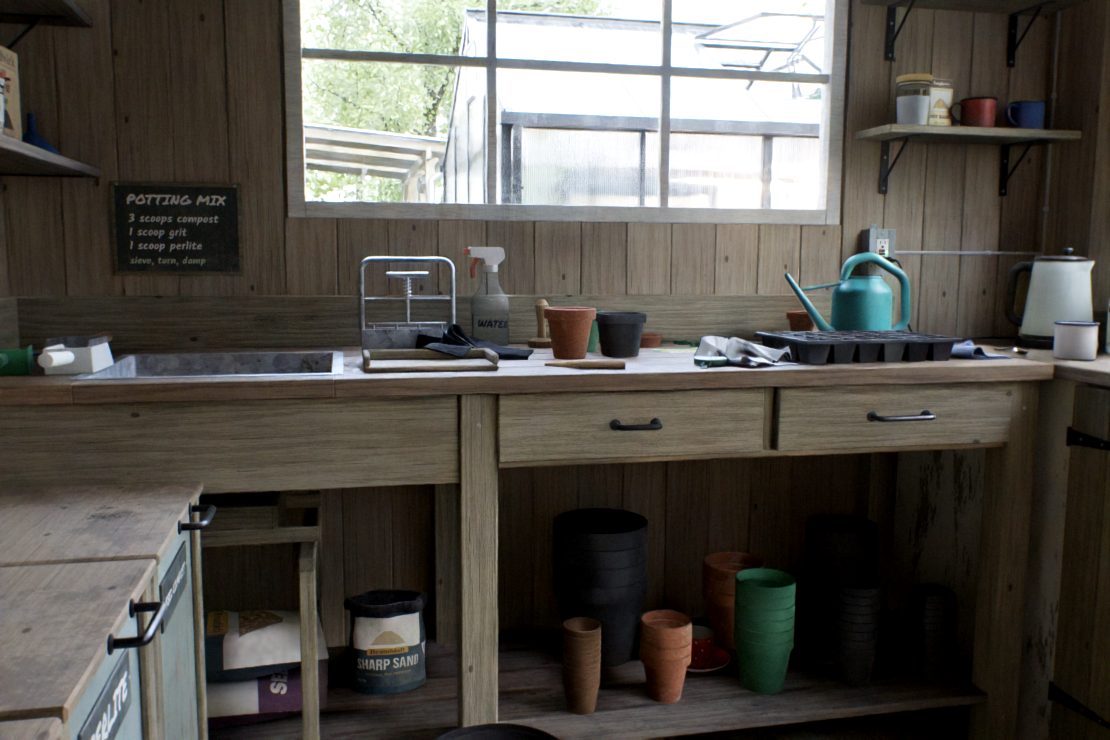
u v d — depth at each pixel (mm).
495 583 1801
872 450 1949
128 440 1640
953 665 2225
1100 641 1904
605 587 2147
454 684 2110
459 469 1773
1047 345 2274
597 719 1955
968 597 2339
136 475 1649
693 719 1958
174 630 1423
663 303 2410
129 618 1131
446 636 2330
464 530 1776
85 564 1171
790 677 2156
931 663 2131
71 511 1409
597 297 2372
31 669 876
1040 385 2084
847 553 2295
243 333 2202
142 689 1178
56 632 961
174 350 2138
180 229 2159
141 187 2131
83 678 861
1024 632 2148
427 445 1752
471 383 1726
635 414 1812
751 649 2052
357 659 2048
